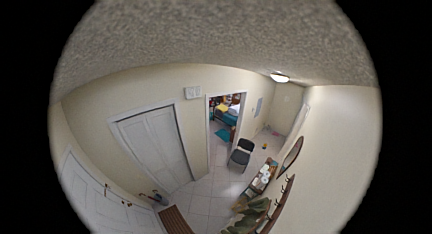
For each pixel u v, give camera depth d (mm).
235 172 2186
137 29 92
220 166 2368
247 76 1608
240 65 915
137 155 824
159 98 780
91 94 281
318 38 60
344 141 121
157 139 965
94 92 301
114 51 128
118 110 527
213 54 471
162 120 944
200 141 1448
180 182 1614
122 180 667
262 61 501
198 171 1807
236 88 1524
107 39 58
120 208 372
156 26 110
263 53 322
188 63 821
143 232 353
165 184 1335
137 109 652
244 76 1543
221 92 1303
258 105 2547
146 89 658
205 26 150
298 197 258
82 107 225
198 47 326
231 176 2080
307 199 179
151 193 1098
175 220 1002
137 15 52
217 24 140
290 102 3009
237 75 1403
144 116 769
